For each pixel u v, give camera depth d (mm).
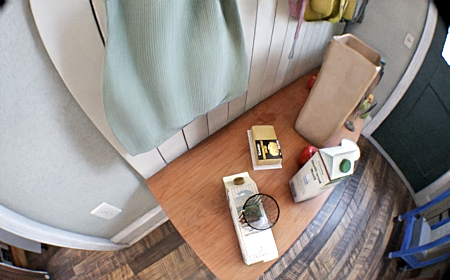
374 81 275
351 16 386
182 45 199
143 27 137
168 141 430
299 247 722
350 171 265
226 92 347
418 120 550
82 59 154
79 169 280
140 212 616
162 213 744
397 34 390
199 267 689
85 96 196
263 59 452
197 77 251
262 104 632
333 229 751
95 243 456
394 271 434
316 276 611
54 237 265
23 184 158
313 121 470
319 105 419
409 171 753
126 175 415
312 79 650
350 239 696
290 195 438
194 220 408
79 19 108
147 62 176
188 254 726
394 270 439
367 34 620
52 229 269
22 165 146
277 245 365
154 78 198
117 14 113
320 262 655
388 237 623
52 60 115
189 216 413
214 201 436
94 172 320
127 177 423
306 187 355
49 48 100
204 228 396
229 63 288
